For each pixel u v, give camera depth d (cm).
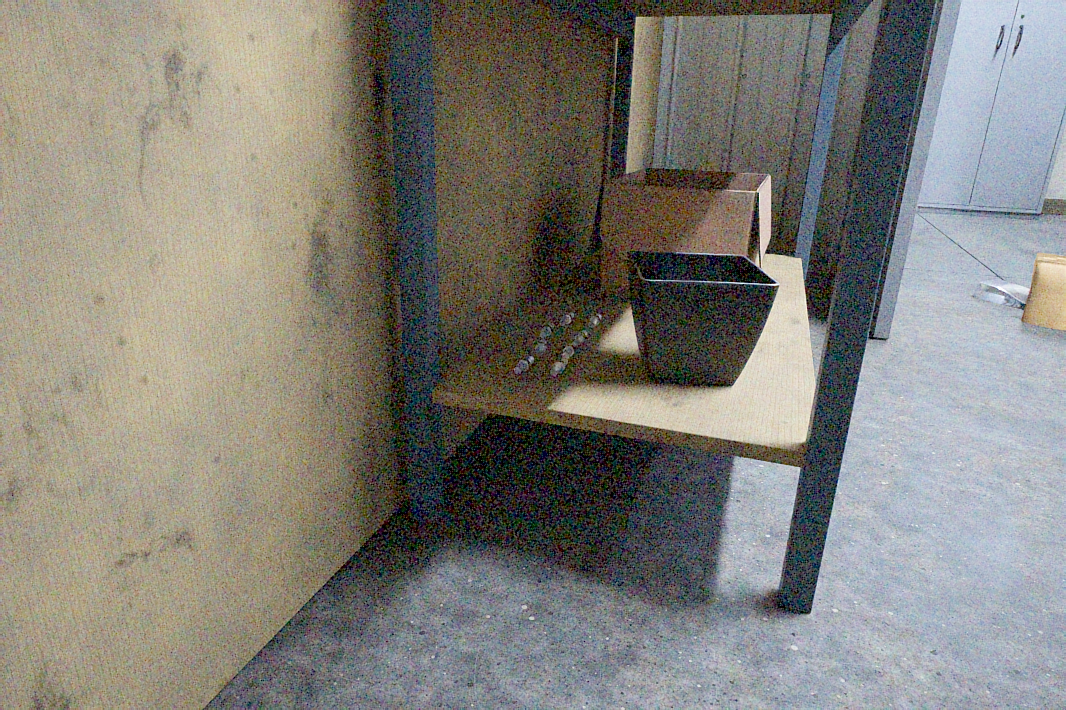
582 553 97.2
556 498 110.6
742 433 85.2
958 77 413.2
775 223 269.5
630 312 134.3
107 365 53.8
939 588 91.8
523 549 97.7
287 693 73.1
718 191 128.1
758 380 102.0
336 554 89.6
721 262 108.4
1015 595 90.9
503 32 117.8
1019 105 407.6
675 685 75.3
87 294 51.4
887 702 73.8
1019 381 164.5
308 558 83.6
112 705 58.7
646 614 85.8
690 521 105.4
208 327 63.2
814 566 84.1
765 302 91.8
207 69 59.1
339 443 86.7
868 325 73.0
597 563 95.1
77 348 51.2
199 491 64.9
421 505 102.3
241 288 66.6
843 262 71.9
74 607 53.9
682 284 91.0
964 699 74.5
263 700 72.2
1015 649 81.6
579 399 93.9
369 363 90.9
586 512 107.0
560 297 143.6
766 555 97.8
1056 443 133.6
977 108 415.0
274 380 73.1
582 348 113.7
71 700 54.8
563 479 116.3
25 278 46.9
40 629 51.4
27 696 51.2
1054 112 403.1
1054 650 81.6
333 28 74.4
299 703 71.9
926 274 272.4
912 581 93.1
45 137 46.9
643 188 133.0
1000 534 104.0
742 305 92.1
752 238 134.7
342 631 81.8
